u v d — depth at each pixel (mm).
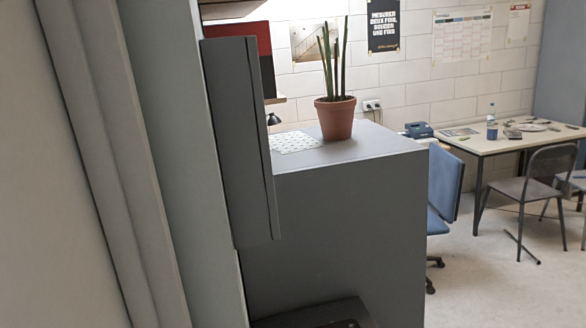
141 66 434
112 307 404
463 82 3278
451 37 3118
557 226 2955
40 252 277
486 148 2732
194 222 509
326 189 1054
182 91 453
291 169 1029
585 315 2071
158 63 437
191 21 432
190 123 467
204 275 537
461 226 3086
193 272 532
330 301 1181
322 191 1053
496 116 3476
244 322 580
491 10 3132
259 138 590
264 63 1442
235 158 589
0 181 243
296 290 1136
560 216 2590
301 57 2860
